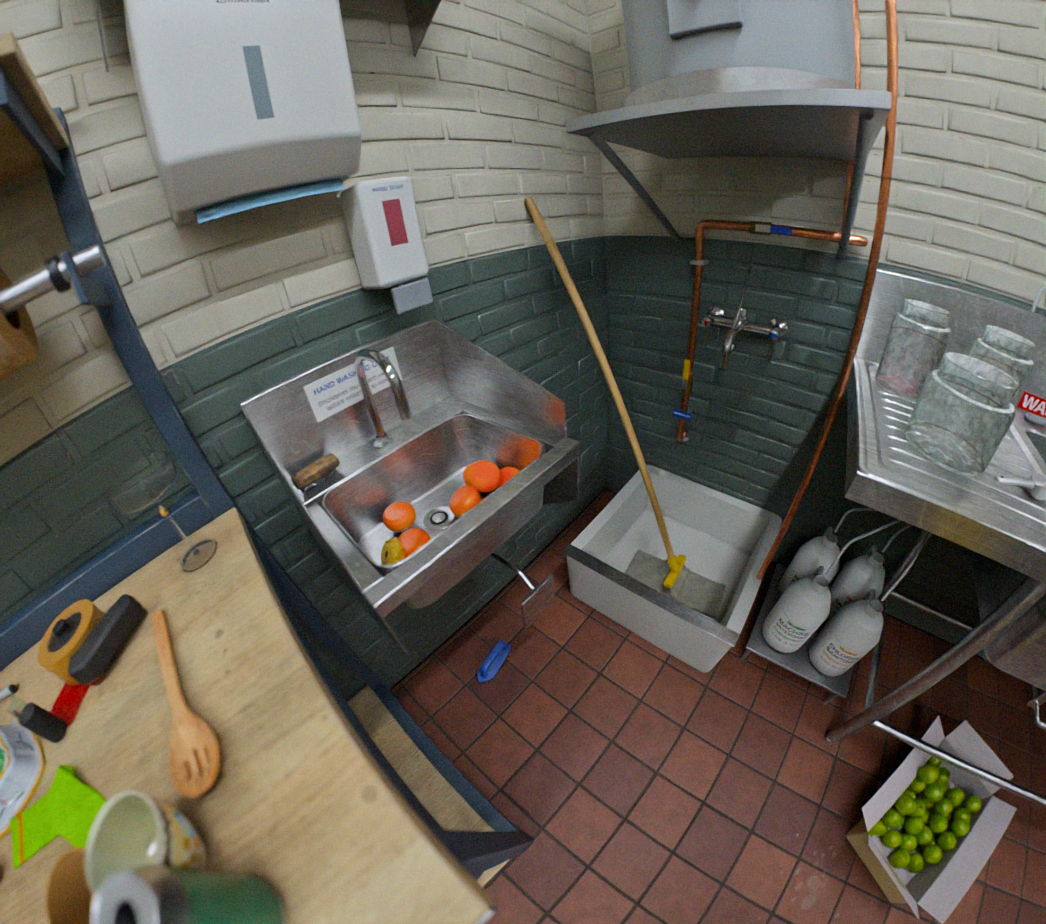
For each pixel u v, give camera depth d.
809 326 0.824
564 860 0.650
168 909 0.073
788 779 0.678
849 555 1.011
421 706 1.052
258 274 0.493
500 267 0.861
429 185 0.642
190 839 0.146
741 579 1.188
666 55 0.390
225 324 0.483
